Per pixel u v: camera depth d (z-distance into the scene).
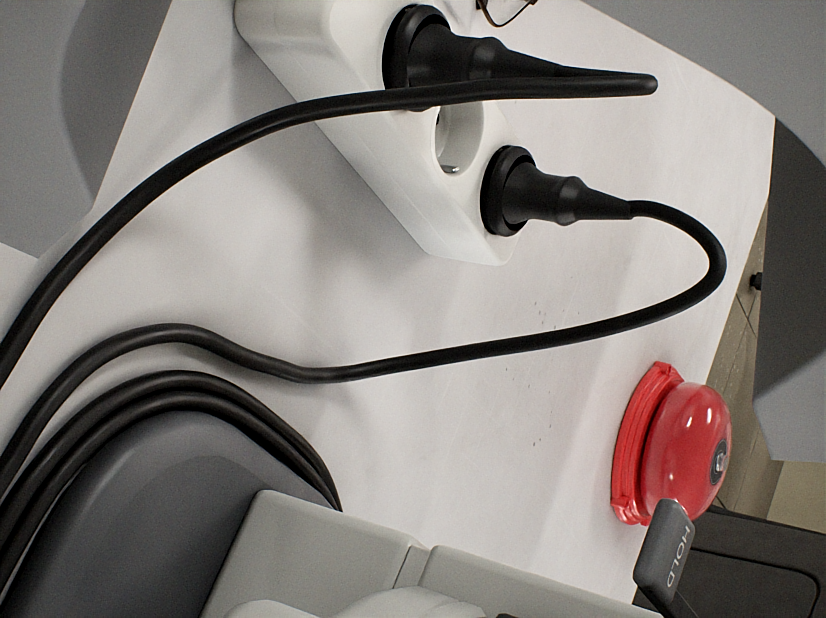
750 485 4.145
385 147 0.532
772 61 0.075
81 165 0.106
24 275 0.421
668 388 0.925
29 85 0.094
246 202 0.509
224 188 0.496
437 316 0.653
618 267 0.841
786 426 0.127
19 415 0.430
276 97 0.513
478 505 0.733
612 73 0.468
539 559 0.820
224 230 0.501
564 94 0.437
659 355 0.936
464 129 0.577
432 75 0.496
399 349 0.628
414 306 0.632
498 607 0.454
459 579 0.464
